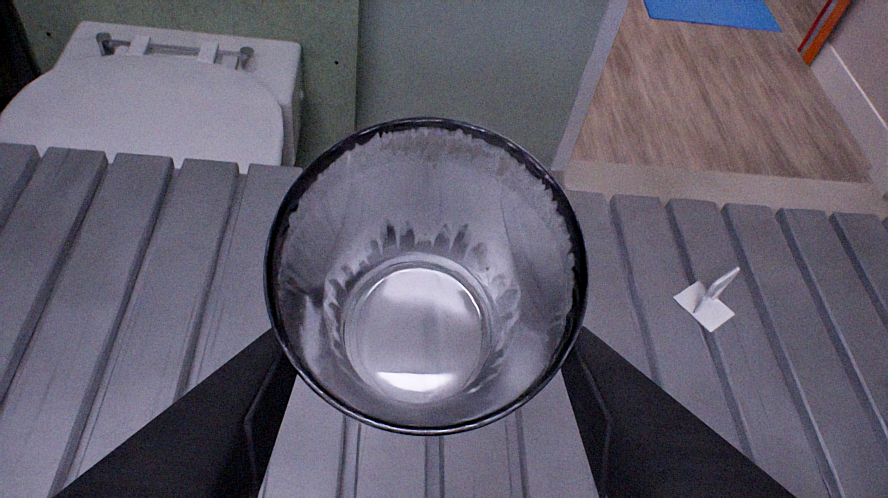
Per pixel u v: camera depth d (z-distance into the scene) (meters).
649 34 2.054
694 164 1.681
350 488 0.367
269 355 0.136
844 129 1.865
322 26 1.106
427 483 0.374
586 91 1.419
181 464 0.099
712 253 0.502
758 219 0.533
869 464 0.406
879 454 0.411
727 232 0.536
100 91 0.918
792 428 0.414
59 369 0.376
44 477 0.339
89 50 1.031
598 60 1.360
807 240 0.525
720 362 0.444
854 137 1.845
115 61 0.965
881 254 0.526
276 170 0.497
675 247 0.518
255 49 1.088
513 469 0.386
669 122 1.780
